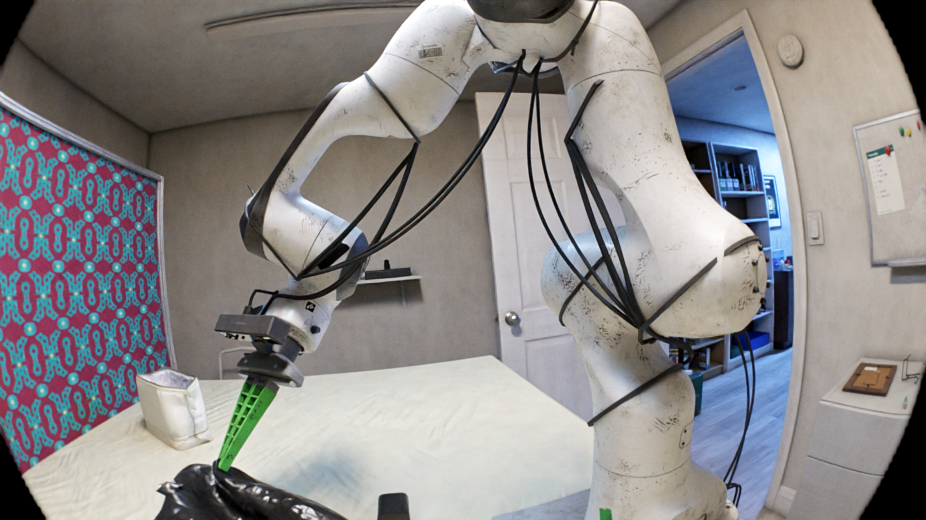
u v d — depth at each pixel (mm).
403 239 2468
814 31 717
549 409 854
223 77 1726
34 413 394
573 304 365
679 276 259
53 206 593
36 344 477
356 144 2436
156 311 1137
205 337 2181
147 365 1013
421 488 564
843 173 765
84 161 728
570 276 368
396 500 483
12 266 414
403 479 596
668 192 279
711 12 1190
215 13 1190
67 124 1194
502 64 467
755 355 2737
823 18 646
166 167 2165
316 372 2319
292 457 674
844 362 765
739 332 2997
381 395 1073
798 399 951
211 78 1698
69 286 655
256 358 444
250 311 445
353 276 469
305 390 1136
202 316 2184
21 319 431
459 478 589
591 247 355
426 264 2489
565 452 634
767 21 920
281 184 434
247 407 399
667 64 1546
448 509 497
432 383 1161
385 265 2246
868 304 680
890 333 558
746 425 361
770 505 949
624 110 302
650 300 284
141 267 1062
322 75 1963
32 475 251
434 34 379
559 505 451
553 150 1831
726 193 2703
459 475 600
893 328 546
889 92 449
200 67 1559
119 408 790
